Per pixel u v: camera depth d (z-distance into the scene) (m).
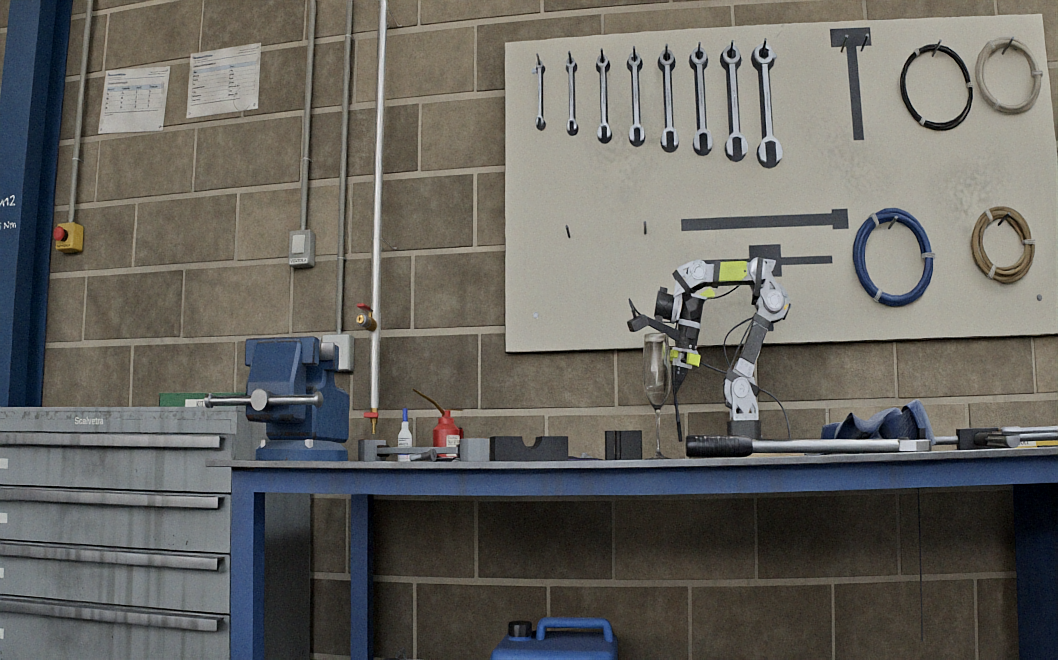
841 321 2.133
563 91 2.335
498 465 1.432
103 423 1.971
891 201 2.144
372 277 2.274
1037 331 2.039
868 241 2.143
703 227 2.224
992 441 1.540
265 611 2.022
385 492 1.502
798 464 1.383
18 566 1.954
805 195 2.186
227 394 2.060
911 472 1.348
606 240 2.266
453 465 1.445
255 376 1.469
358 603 2.171
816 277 2.157
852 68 2.200
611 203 2.276
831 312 2.140
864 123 2.179
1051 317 2.036
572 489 1.445
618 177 2.280
